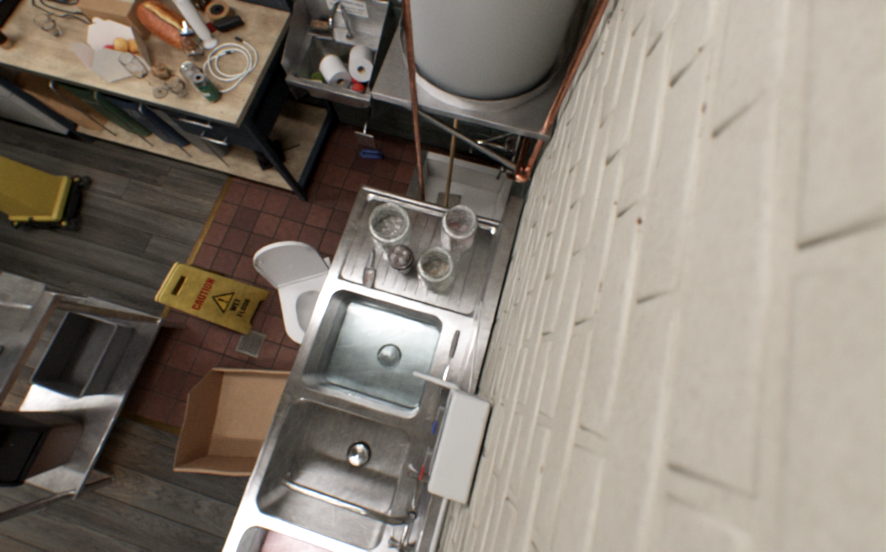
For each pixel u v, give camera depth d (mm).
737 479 158
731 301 190
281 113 2572
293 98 2603
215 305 2052
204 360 2289
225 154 2475
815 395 135
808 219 159
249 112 1741
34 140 2694
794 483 133
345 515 1431
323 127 2542
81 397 1873
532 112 1071
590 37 763
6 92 2201
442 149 2650
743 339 176
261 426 2182
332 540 1252
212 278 1992
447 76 1010
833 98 164
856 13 164
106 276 2430
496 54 903
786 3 218
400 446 1603
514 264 1110
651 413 232
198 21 1659
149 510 2082
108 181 2605
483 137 2395
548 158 1033
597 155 526
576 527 285
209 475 2125
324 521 1341
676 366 226
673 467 199
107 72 1681
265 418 2194
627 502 229
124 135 2537
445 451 753
